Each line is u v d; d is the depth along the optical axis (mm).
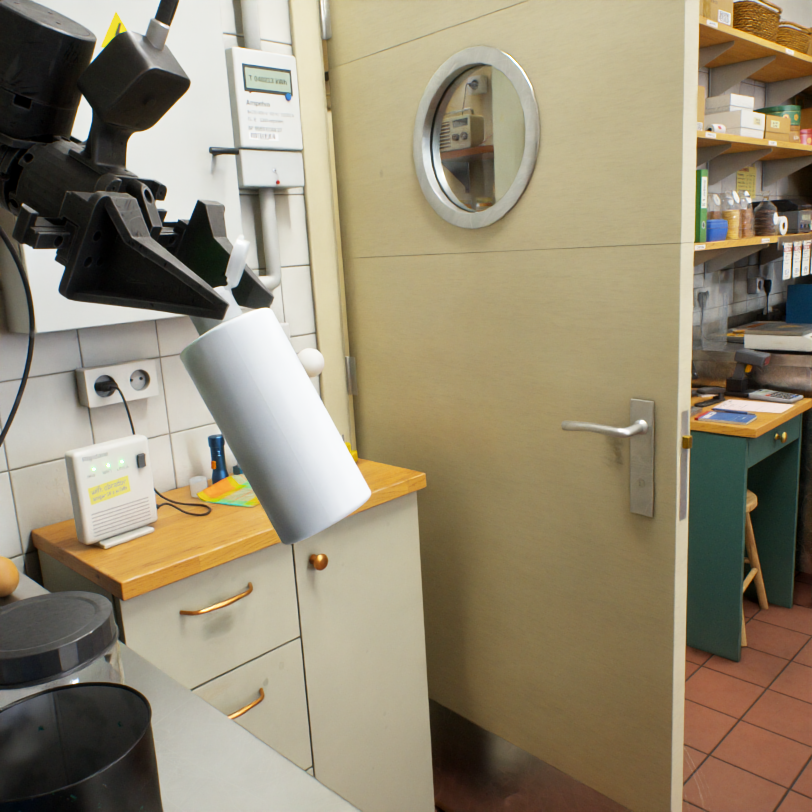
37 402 1328
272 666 1343
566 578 1446
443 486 1654
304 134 1645
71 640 536
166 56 438
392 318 1676
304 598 1378
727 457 2339
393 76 1539
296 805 635
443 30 1422
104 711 462
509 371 1456
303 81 1628
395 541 1530
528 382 1426
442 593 1722
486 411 1519
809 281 4022
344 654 1464
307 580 1378
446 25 1414
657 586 1300
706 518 2424
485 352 1492
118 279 430
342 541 1428
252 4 1488
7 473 1306
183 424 1532
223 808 637
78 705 461
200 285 419
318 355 1555
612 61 1185
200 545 1221
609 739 1441
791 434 2567
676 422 1218
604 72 1199
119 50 415
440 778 1854
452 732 1786
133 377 1421
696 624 2519
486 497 1563
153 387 1434
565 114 1264
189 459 1550
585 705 1469
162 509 1408
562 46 1245
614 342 1275
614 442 1311
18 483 1321
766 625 2658
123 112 436
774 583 2785
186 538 1255
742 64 2880
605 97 1205
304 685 1401
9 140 440
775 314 3518
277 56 1512
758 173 3403
